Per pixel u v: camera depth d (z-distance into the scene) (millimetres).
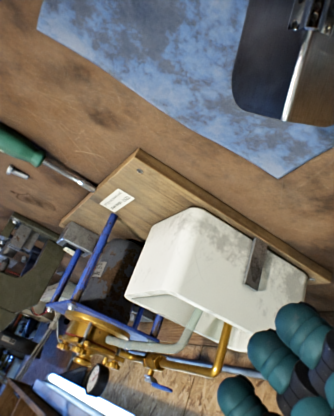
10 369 4050
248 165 430
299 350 105
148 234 665
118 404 1312
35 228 882
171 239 514
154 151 469
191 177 492
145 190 527
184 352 1133
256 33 254
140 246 689
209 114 378
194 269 475
